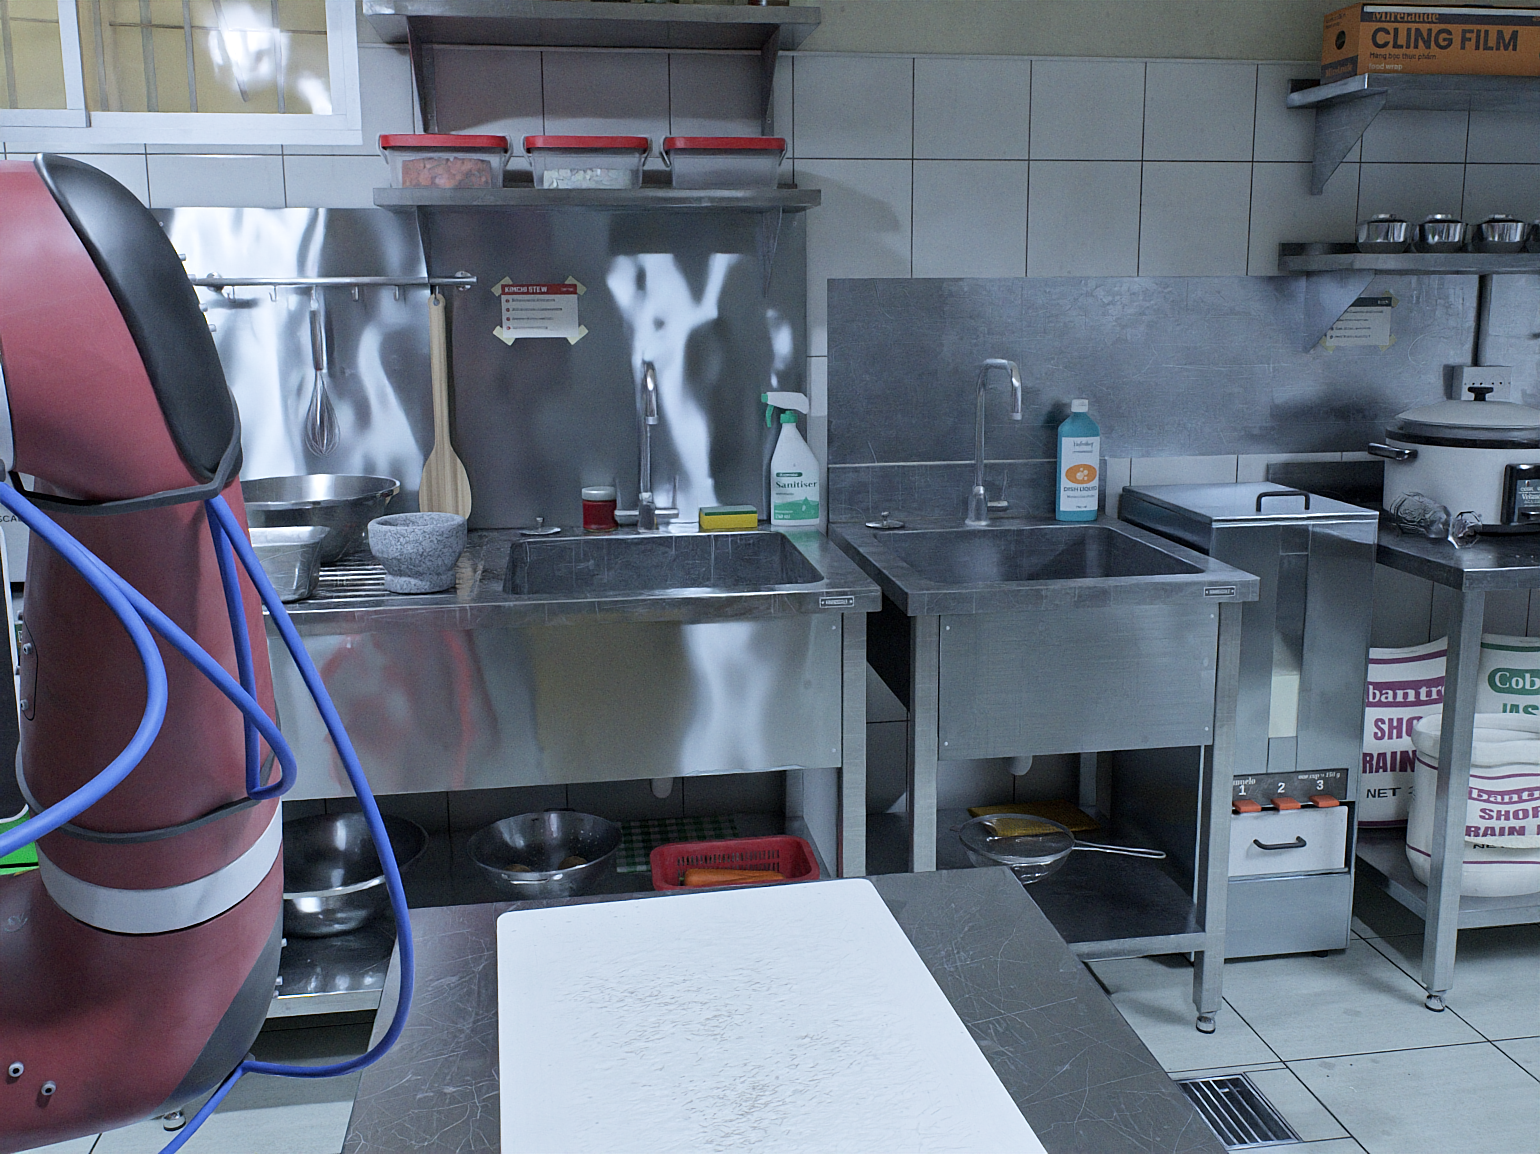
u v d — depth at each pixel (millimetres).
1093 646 2334
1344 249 2989
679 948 1005
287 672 2131
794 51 2747
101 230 441
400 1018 589
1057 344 2936
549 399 2780
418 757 2185
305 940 2408
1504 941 2845
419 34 2548
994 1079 837
